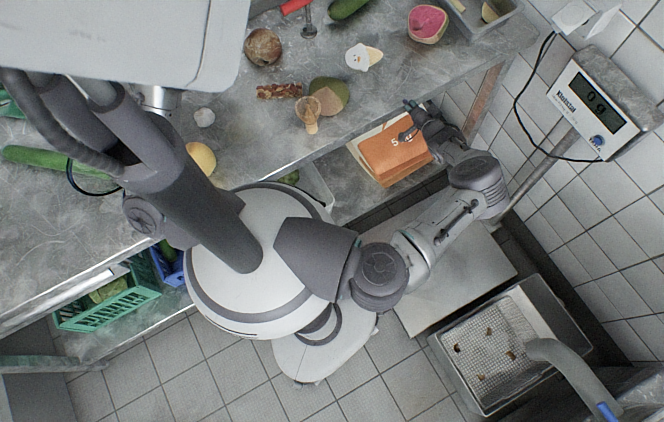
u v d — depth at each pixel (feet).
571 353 3.735
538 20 3.775
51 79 0.799
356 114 3.547
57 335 6.033
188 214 1.230
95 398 5.731
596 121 3.310
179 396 5.683
